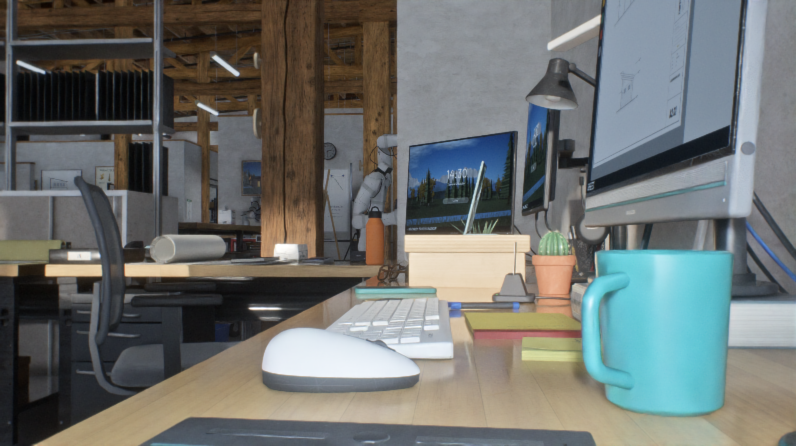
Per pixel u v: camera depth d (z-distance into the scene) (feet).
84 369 9.327
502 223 9.025
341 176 34.841
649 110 2.580
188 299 6.488
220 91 42.744
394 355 1.689
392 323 2.480
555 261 4.407
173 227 14.142
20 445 10.002
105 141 53.631
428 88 14.223
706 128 1.965
